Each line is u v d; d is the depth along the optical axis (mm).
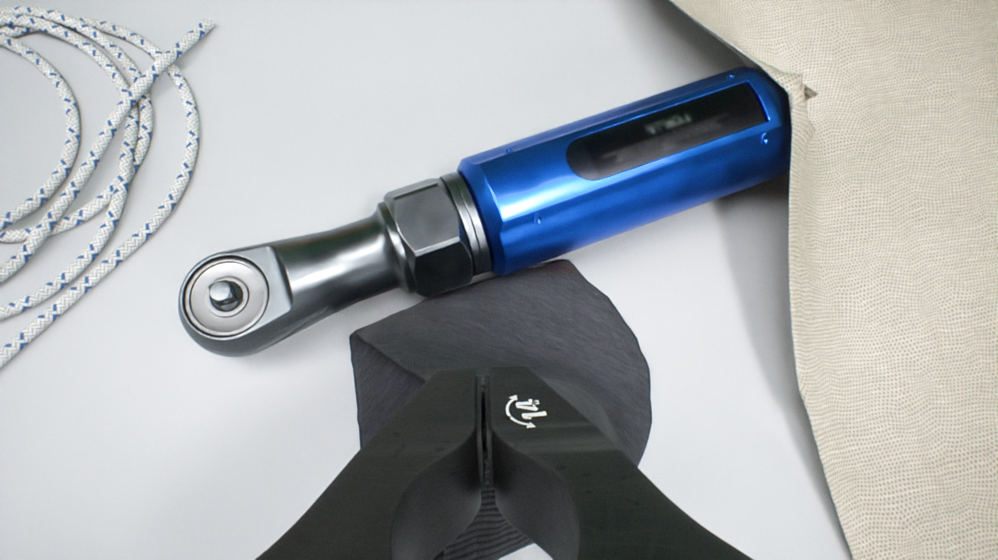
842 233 259
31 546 212
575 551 110
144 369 231
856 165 269
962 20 291
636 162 217
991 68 285
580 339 237
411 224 212
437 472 118
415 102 269
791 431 237
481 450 129
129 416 226
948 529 227
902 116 278
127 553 213
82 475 219
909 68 283
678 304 249
